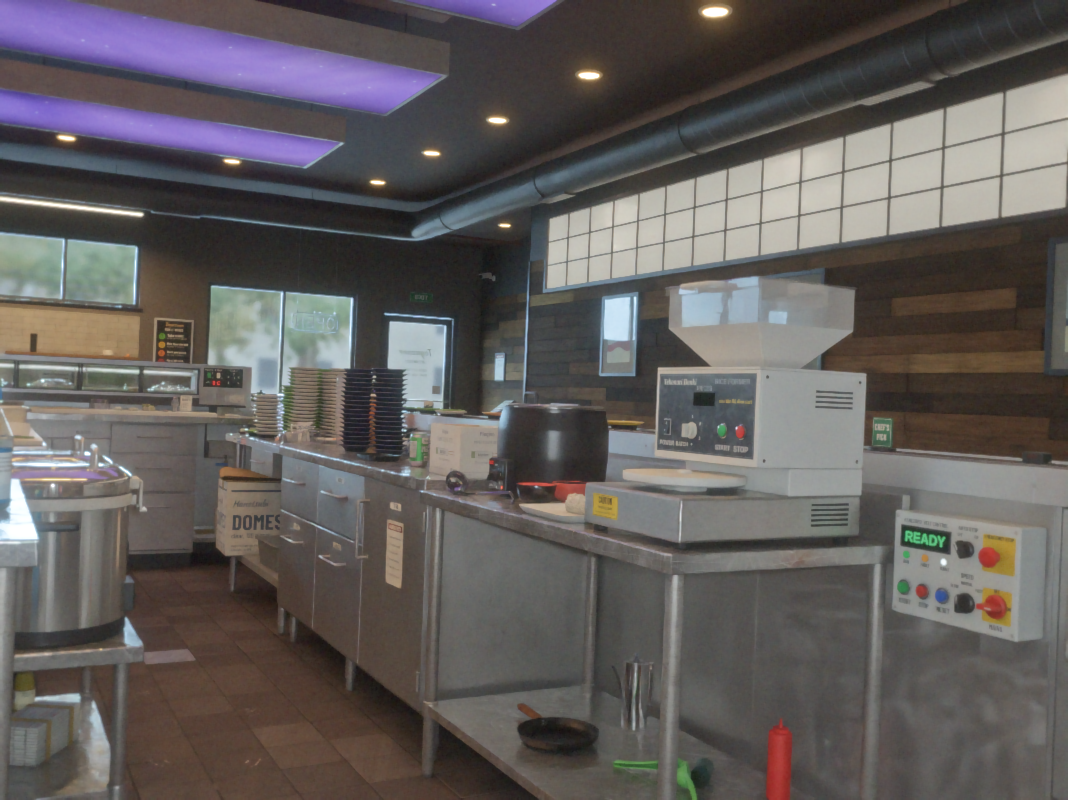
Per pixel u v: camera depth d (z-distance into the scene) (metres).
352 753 3.280
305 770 3.118
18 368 6.177
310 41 4.667
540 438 2.944
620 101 6.326
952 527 2.113
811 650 2.567
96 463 2.593
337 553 3.940
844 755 2.458
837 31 5.016
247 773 3.076
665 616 2.040
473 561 3.247
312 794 2.933
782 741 2.436
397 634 3.352
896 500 2.298
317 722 3.576
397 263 12.317
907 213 5.330
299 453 4.417
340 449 4.619
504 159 7.986
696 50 5.365
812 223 5.943
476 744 2.784
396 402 4.208
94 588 2.520
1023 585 1.981
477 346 12.833
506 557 3.302
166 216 11.070
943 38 4.385
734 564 2.059
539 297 8.966
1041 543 2.004
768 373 2.143
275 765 3.148
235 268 11.422
